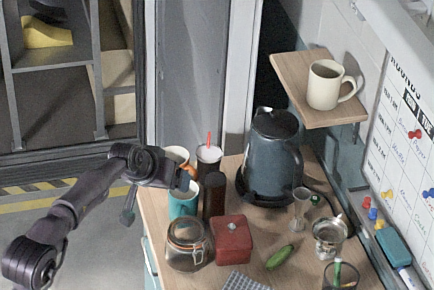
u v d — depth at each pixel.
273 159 2.109
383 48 1.848
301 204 2.067
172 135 3.142
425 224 1.734
